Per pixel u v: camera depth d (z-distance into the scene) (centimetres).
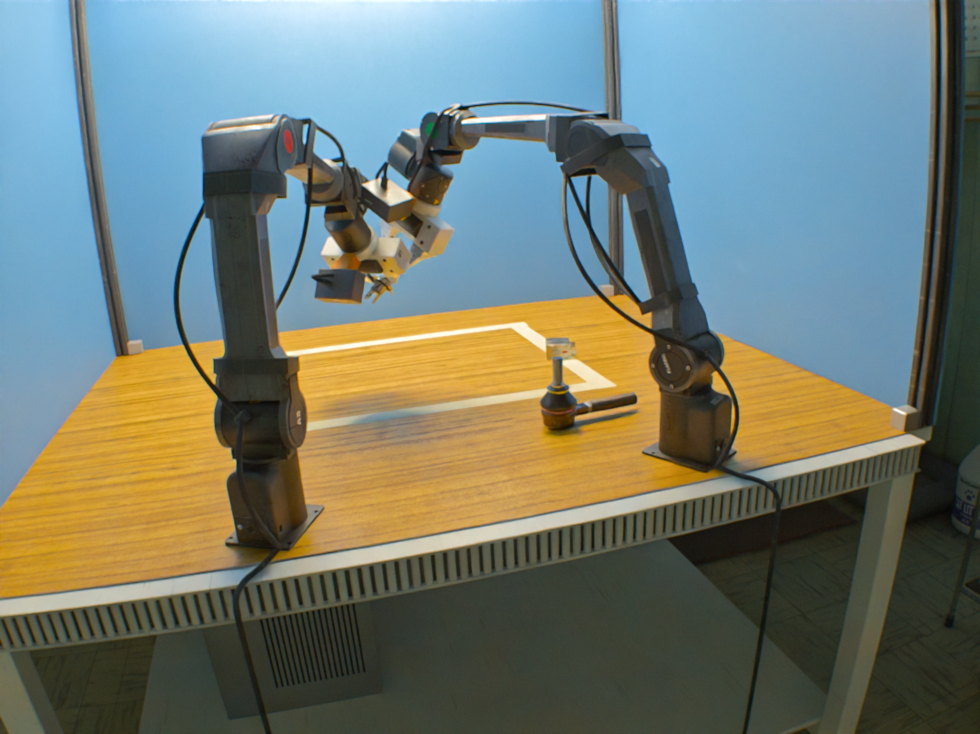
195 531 75.6
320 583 68.8
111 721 148.1
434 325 161.1
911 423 89.3
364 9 147.8
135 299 152.3
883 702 140.5
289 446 71.5
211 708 123.0
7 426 87.6
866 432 90.3
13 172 97.4
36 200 107.6
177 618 65.7
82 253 133.0
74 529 76.3
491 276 173.6
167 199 148.2
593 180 173.5
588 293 181.8
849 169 99.4
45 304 108.6
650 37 148.2
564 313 165.4
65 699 154.1
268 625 116.7
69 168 127.5
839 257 104.9
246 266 67.1
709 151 134.8
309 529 75.4
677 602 148.3
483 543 72.0
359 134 155.6
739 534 214.3
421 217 107.5
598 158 81.6
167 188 147.6
